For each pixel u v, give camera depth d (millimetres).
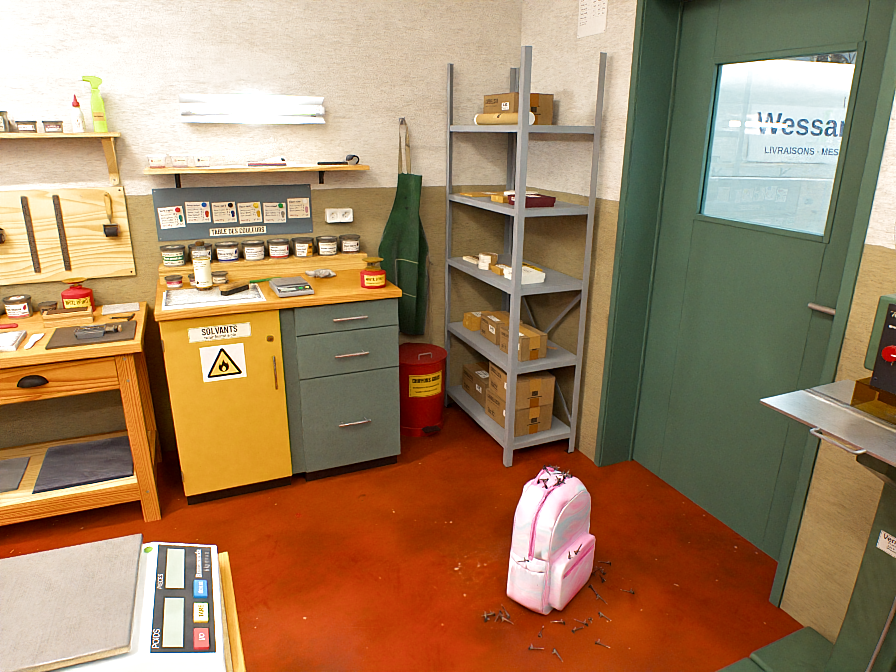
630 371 2893
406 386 3197
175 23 2556
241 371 2518
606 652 1915
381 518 2584
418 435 3286
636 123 2495
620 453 3032
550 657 1896
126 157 2632
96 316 2589
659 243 2712
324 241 2979
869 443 1169
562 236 3075
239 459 2629
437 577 2242
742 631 1996
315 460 2780
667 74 2486
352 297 2599
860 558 1804
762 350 2274
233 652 801
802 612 2014
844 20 1835
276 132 2854
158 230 2769
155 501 2511
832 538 1885
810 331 2082
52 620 728
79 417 2868
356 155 2887
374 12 2869
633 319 2804
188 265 2769
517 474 2935
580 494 2062
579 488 2074
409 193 3133
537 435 3063
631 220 2631
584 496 2089
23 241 2552
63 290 2684
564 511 1983
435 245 3357
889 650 1485
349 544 2416
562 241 3081
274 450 2683
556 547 1996
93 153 2576
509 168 3375
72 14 2399
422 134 3142
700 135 2422
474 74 3158
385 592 2163
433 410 3274
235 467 2632
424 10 2959
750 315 2307
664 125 2555
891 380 1194
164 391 2996
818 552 1936
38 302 2656
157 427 2978
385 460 2989
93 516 2549
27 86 2409
